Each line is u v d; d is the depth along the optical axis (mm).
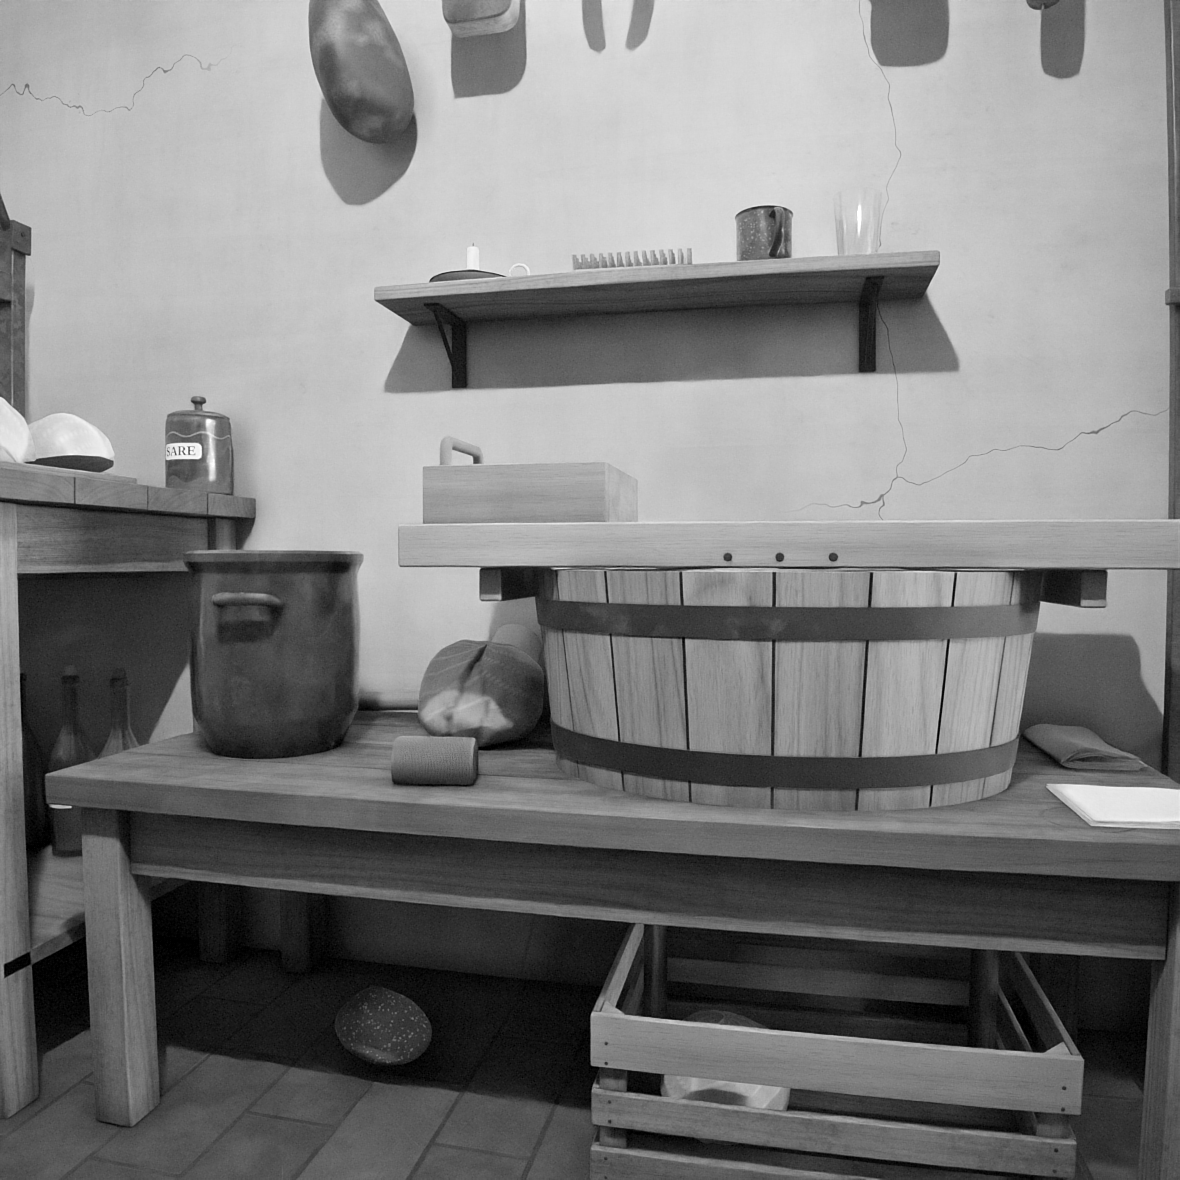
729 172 1332
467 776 970
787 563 930
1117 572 1237
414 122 1436
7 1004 1041
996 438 1266
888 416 1296
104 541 1228
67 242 1585
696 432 1355
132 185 1552
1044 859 787
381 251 1455
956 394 1275
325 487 1488
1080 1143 1005
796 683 867
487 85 1408
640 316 1368
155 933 1591
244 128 1501
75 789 1003
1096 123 1221
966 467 1275
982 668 890
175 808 975
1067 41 1225
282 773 1032
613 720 953
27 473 1039
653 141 1355
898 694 866
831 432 1313
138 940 1049
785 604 859
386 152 1447
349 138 1461
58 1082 1121
